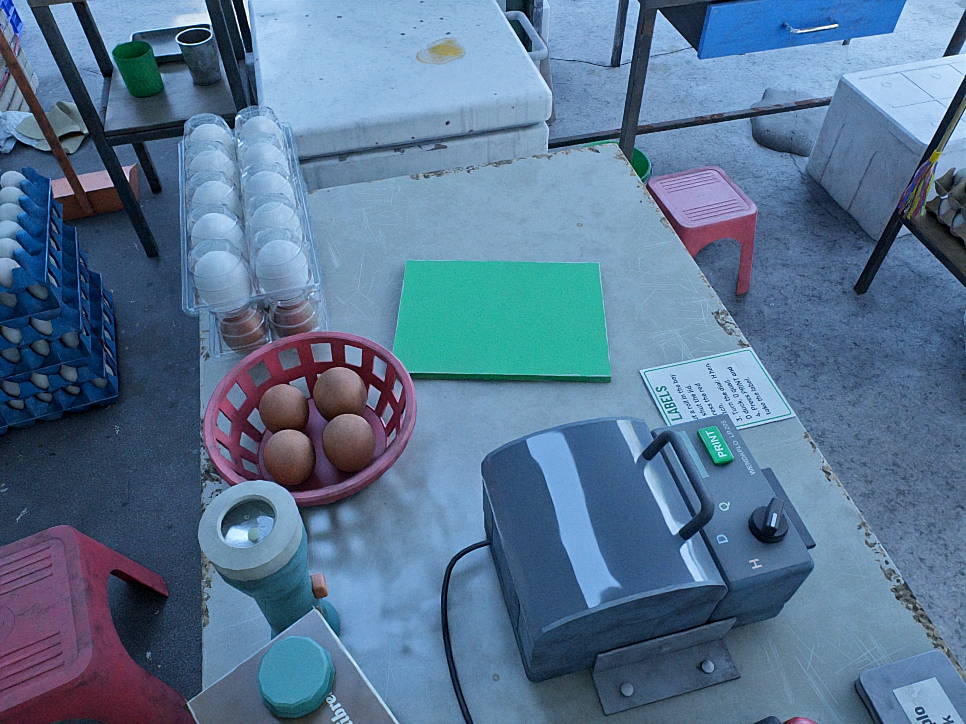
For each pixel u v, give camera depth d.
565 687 0.502
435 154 1.088
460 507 0.593
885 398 1.808
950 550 1.545
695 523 0.442
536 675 0.484
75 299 1.351
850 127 2.181
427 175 0.886
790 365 1.880
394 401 0.624
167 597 1.187
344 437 0.569
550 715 0.491
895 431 1.744
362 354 0.637
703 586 0.432
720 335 0.712
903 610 0.534
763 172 2.419
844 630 0.525
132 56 1.564
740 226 1.883
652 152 2.499
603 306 0.728
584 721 0.488
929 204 1.775
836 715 0.489
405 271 0.764
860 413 1.779
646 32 1.337
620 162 0.900
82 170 1.956
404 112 1.031
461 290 0.745
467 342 0.699
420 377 0.680
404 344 0.698
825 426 1.756
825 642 0.520
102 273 1.691
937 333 1.947
